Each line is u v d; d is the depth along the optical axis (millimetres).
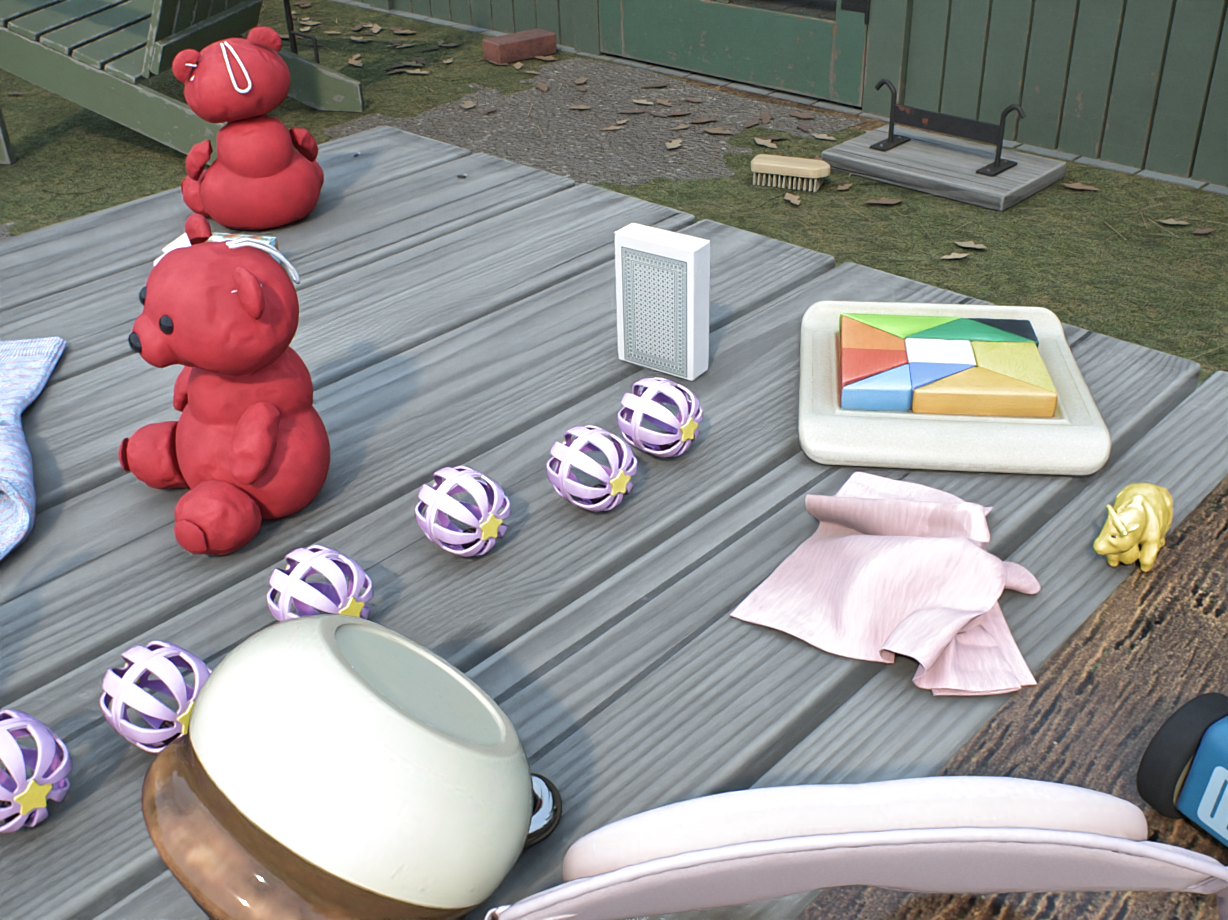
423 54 3770
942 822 405
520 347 888
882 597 607
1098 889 450
